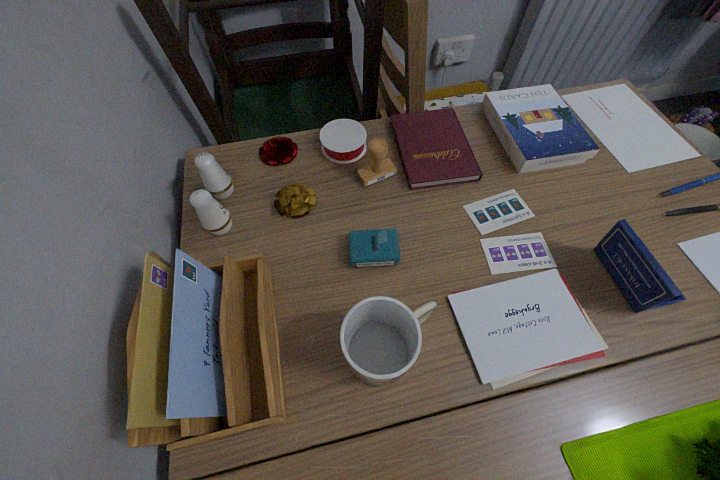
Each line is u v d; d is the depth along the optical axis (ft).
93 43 1.370
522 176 1.769
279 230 1.601
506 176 1.770
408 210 1.659
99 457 0.971
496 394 1.238
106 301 1.134
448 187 1.733
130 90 1.596
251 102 3.432
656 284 1.212
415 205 1.675
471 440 1.163
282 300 1.423
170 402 0.875
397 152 1.860
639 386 1.249
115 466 1.024
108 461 1.001
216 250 1.547
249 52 3.559
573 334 1.326
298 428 1.182
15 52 0.970
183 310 1.039
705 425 1.179
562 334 1.326
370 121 1.989
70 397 0.915
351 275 1.481
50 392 0.859
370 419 1.196
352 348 1.299
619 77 4.678
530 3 3.668
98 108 1.313
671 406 1.215
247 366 1.224
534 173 1.780
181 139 2.117
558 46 4.031
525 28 3.822
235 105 3.184
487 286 1.430
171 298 1.151
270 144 1.773
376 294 1.436
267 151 1.774
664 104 5.752
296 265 1.507
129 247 1.328
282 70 3.308
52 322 0.908
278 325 1.368
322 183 1.748
